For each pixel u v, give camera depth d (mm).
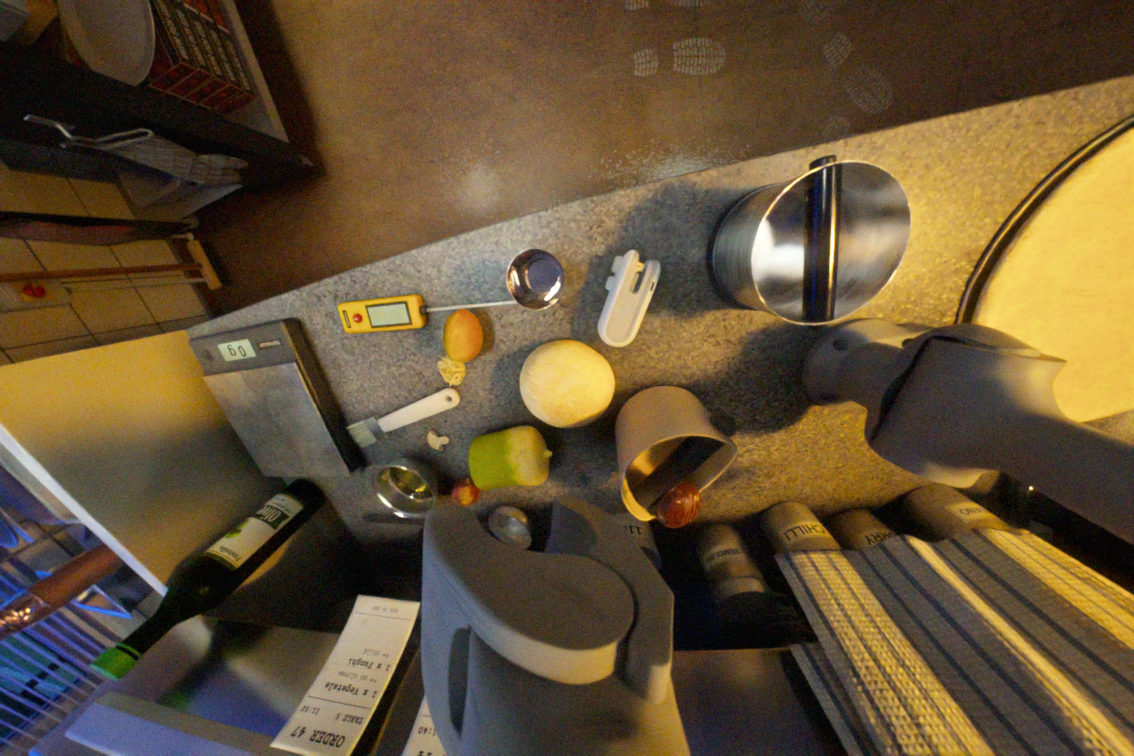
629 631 80
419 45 891
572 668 72
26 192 841
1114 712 117
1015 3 670
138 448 330
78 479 281
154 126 590
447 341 297
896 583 191
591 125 931
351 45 909
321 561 531
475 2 831
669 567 456
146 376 346
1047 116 200
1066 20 665
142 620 946
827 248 188
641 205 269
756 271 274
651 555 404
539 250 243
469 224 1103
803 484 365
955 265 250
